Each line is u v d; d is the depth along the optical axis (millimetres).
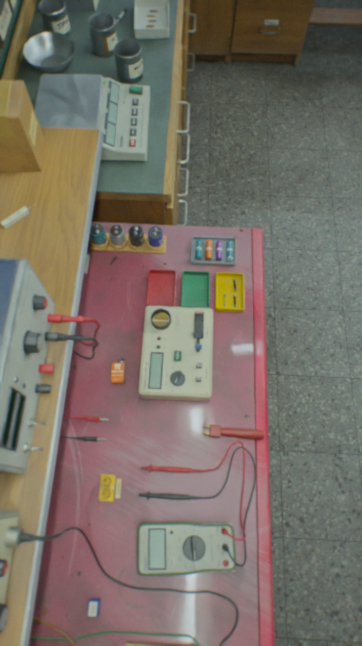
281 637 1432
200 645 760
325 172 2159
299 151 2210
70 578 799
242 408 917
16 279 520
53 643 761
